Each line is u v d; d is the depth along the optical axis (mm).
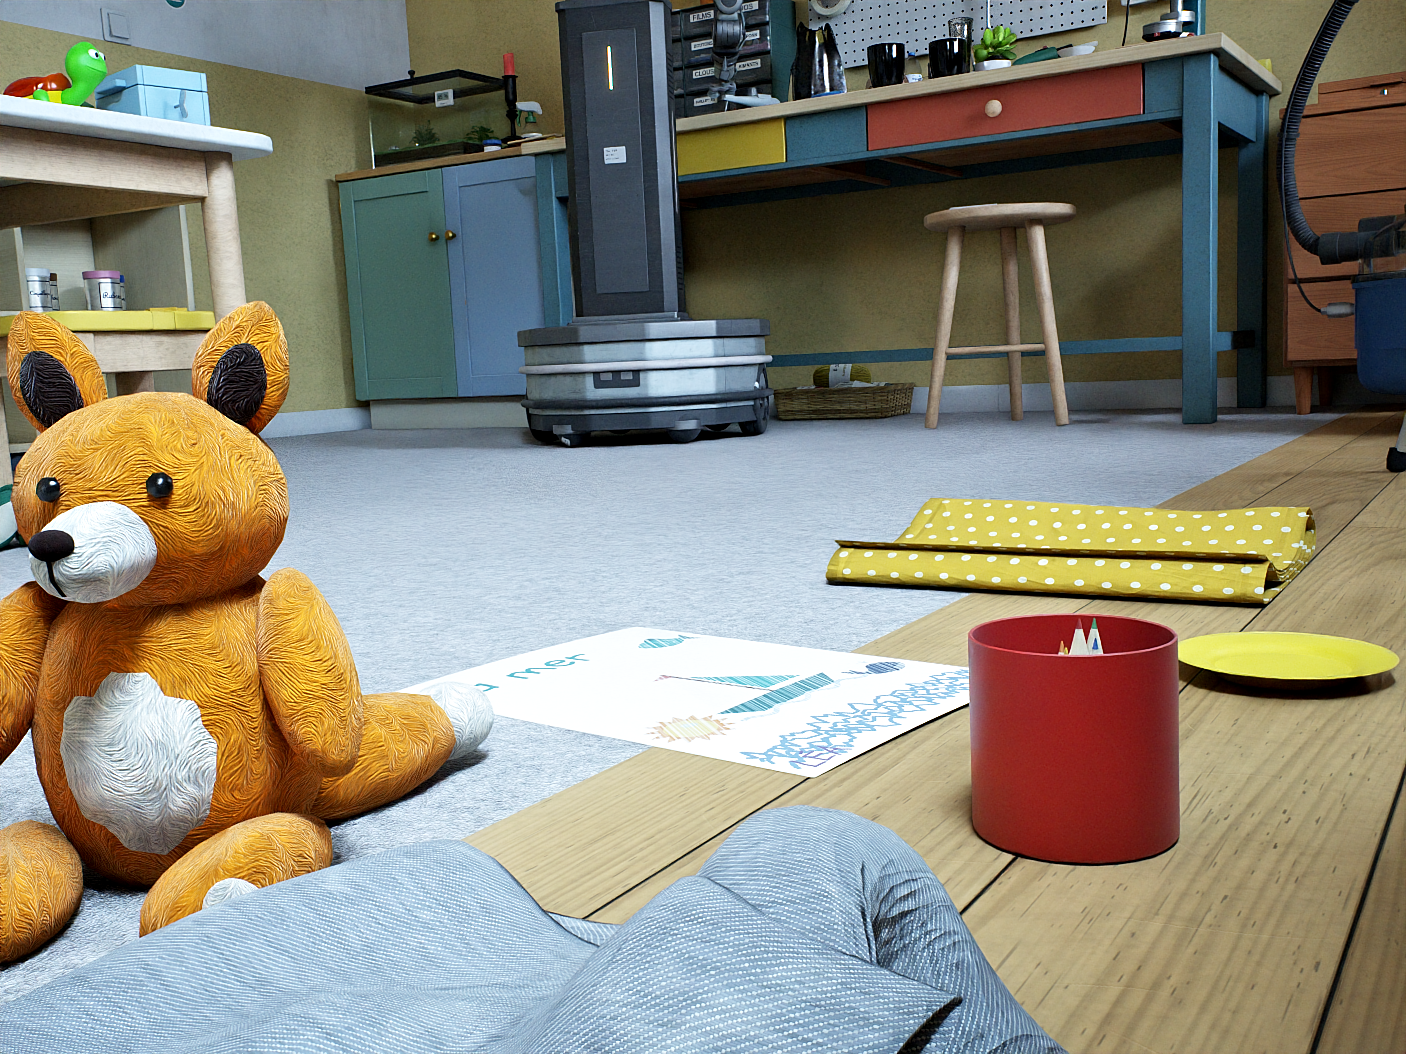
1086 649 502
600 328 2791
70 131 1515
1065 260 3442
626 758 631
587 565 1230
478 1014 341
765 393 2958
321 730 471
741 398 2890
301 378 4125
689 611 985
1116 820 475
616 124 2829
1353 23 3046
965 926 349
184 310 1787
